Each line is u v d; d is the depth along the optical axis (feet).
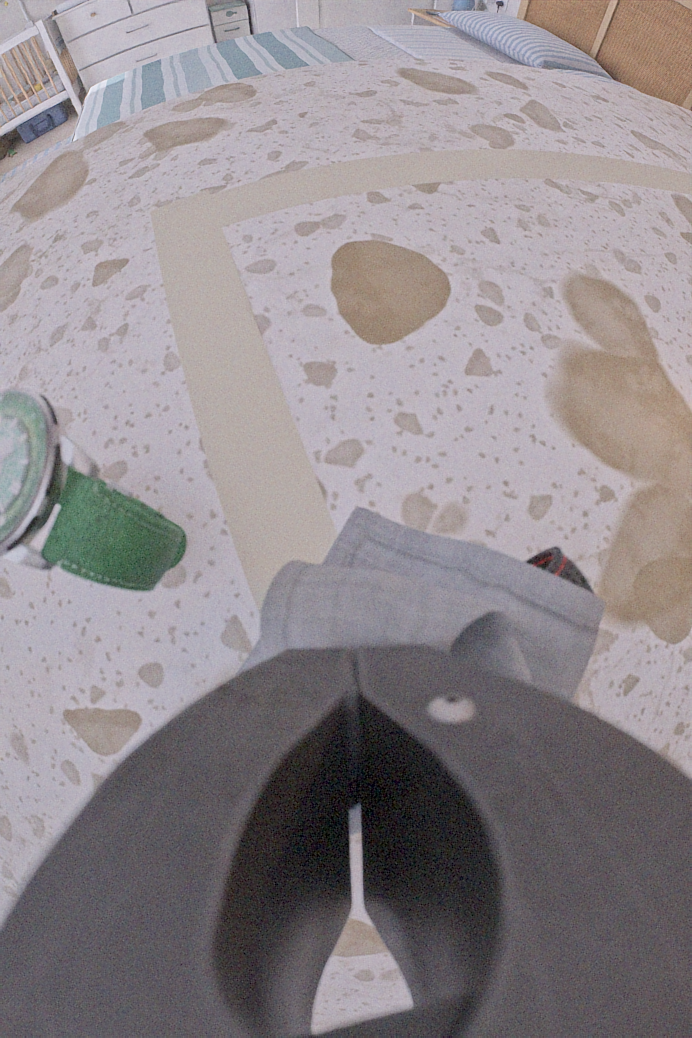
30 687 0.416
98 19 3.012
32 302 0.532
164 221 0.560
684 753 0.407
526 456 0.484
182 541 0.449
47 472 0.242
